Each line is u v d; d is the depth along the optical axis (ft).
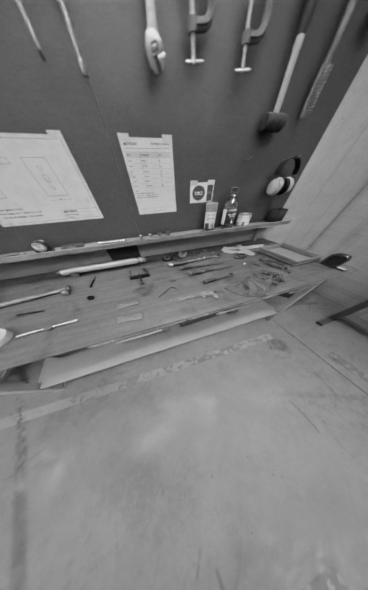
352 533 1.868
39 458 2.482
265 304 4.459
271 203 2.969
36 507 2.100
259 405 2.961
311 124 2.067
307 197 3.331
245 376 3.408
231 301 1.934
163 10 1.134
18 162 1.512
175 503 2.088
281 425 2.709
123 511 2.051
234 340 4.187
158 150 1.778
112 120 1.485
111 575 1.716
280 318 4.788
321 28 1.434
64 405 3.074
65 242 2.310
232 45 1.354
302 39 1.395
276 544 1.829
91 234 2.337
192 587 1.651
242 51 1.397
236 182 2.397
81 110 1.380
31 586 1.683
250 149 2.079
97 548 1.847
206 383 3.318
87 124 1.456
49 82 1.222
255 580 1.668
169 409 2.959
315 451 2.438
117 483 2.245
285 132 2.046
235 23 1.271
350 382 3.235
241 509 2.031
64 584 1.686
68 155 1.582
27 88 1.213
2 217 1.824
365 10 1.430
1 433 2.754
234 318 4.048
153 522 1.976
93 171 1.748
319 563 1.730
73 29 1.090
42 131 1.406
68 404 3.085
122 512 2.045
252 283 2.131
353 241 4.186
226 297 2.004
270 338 4.197
